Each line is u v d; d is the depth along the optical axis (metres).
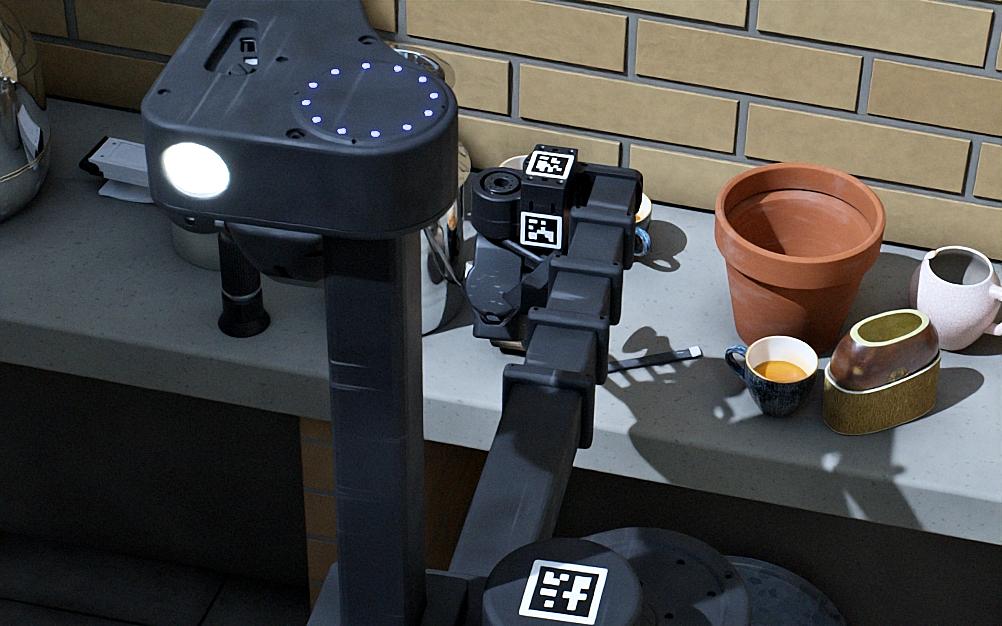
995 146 1.993
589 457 1.830
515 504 1.225
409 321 0.963
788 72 1.981
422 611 1.096
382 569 1.044
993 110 1.970
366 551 1.038
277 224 0.903
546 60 2.019
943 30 1.929
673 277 1.991
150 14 2.057
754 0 1.945
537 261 1.509
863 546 2.315
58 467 2.442
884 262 2.046
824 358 1.914
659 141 2.052
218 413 2.351
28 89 1.896
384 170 0.886
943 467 1.809
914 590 2.342
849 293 1.873
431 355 1.860
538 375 1.313
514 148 2.080
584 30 1.990
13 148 1.900
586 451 1.826
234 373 1.838
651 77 2.011
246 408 2.340
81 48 2.096
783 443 1.813
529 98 2.043
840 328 1.917
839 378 1.799
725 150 2.043
